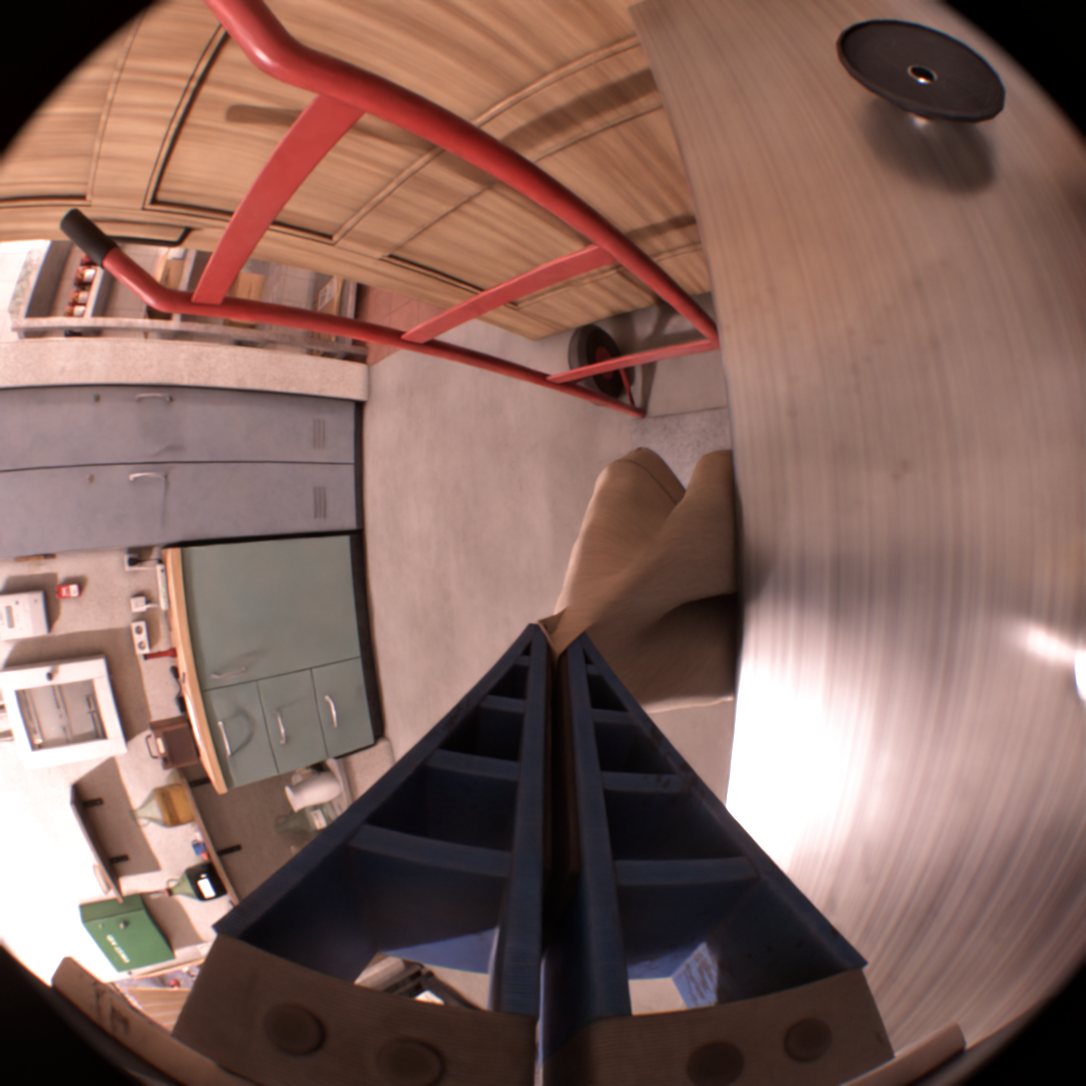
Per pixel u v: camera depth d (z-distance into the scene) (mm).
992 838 84
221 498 1364
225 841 1543
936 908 92
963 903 84
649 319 1046
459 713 61
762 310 133
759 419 139
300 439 1612
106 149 196
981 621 96
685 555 125
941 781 102
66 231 188
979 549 97
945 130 67
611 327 1113
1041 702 79
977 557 97
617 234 341
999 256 73
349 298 1719
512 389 1331
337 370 1701
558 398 1233
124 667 1304
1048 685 78
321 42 217
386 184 526
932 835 101
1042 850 66
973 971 68
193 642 1251
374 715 1918
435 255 769
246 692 1399
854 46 63
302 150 184
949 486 102
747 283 135
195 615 1264
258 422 1464
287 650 1549
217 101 240
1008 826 80
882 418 114
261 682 1452
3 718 749
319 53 112
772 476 139
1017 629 88
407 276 815
